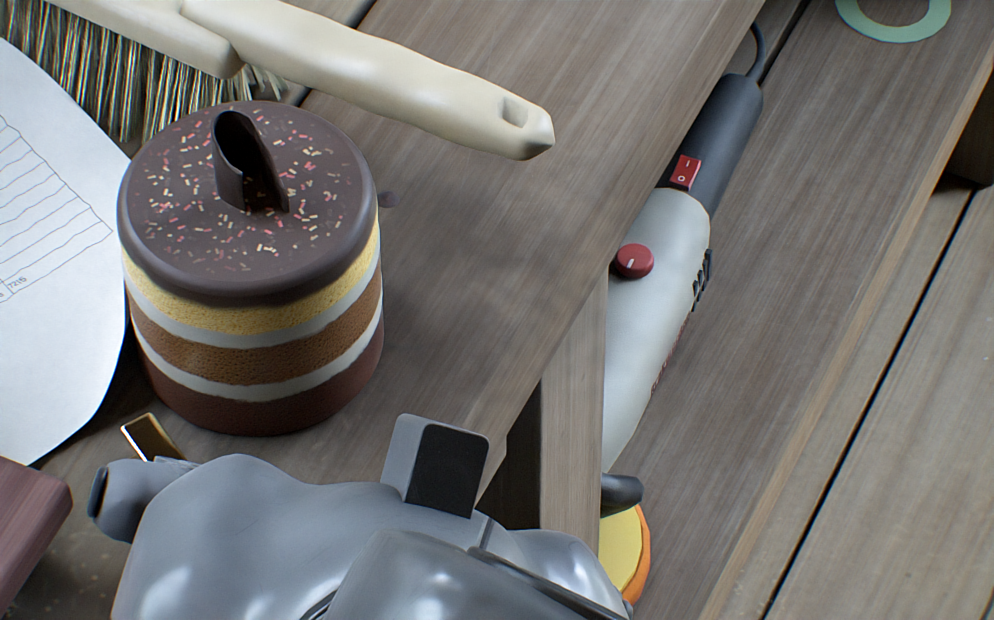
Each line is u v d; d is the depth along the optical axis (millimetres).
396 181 999
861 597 1935
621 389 1641
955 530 1970
